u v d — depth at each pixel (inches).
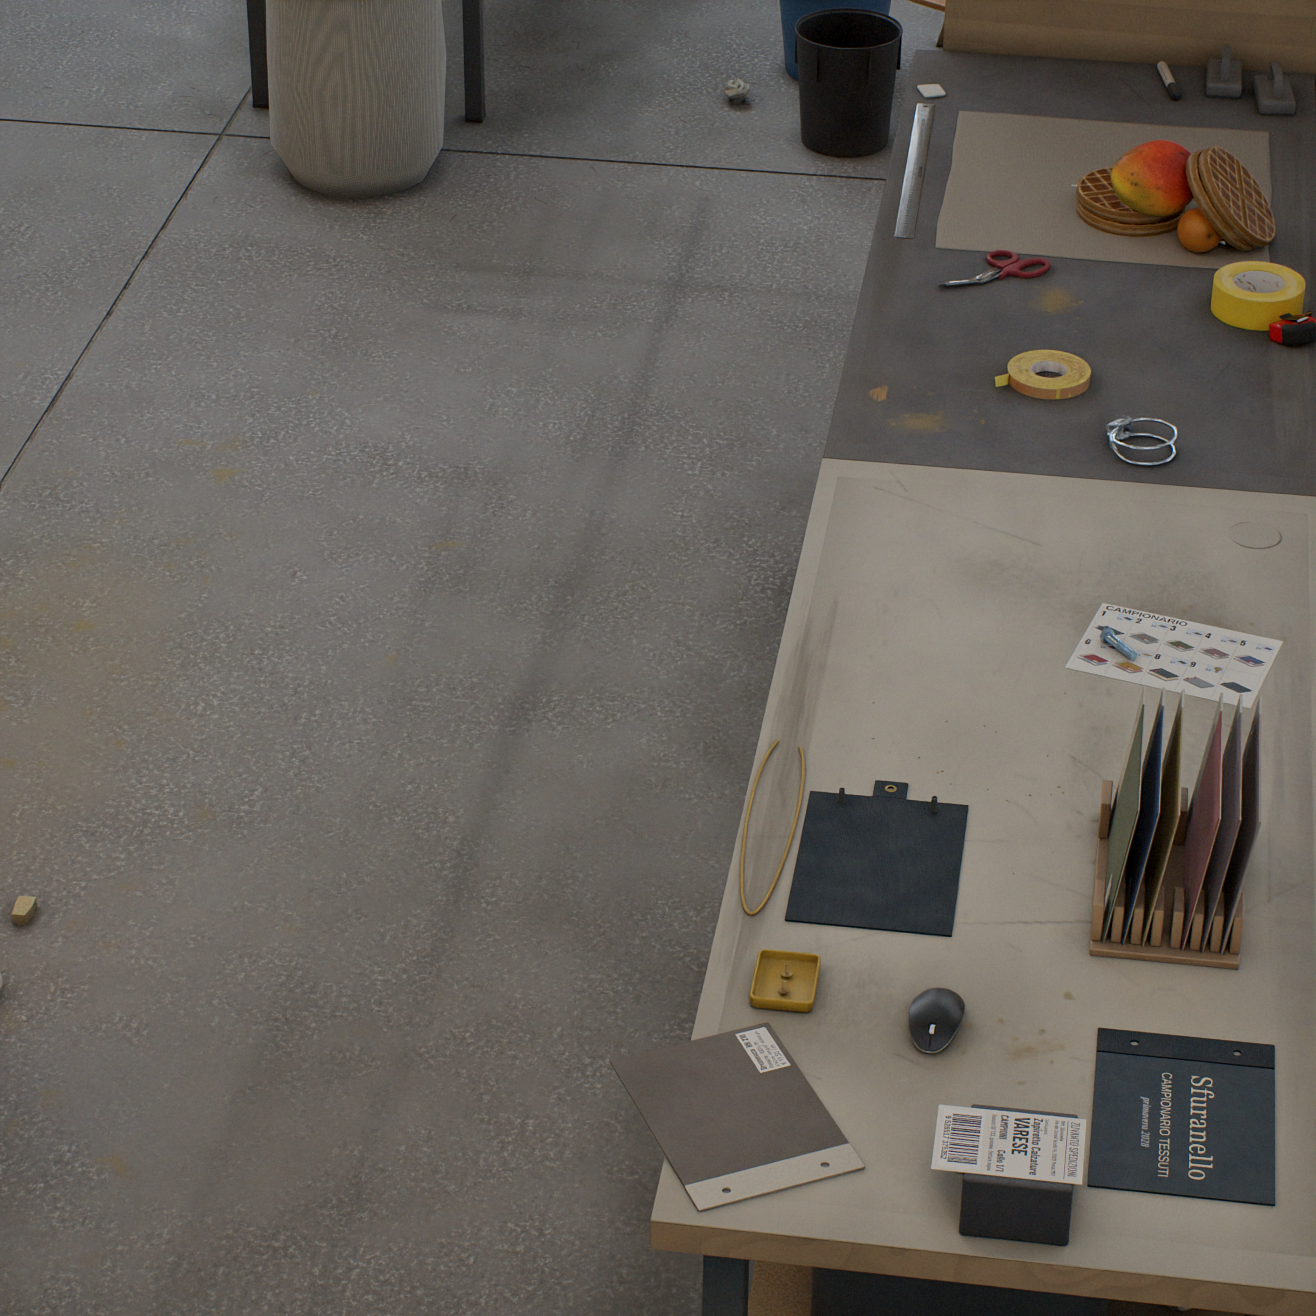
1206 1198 138.42
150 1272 183.16
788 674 171.26
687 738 226.49
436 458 258.23
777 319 277.92
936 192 219.34
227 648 235.59
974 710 168.58
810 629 174.84
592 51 324.87
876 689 170.14
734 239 290.46
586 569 244.67
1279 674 171.47
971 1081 144.62
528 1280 182.76
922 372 198.55
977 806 161.65
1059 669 171.77
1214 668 171.87
